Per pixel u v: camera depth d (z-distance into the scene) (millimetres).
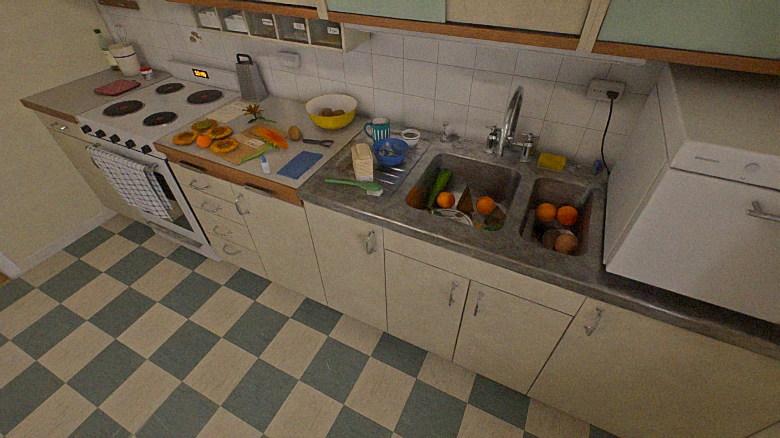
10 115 1927
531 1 886
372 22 1100
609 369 1168
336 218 1332
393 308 1556
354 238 1360
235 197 1580
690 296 892
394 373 1688
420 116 1588
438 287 1312
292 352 1773
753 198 698
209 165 1464
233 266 2195
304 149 1507
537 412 1551
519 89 1140
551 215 1324
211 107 1825
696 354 970
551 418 1533
